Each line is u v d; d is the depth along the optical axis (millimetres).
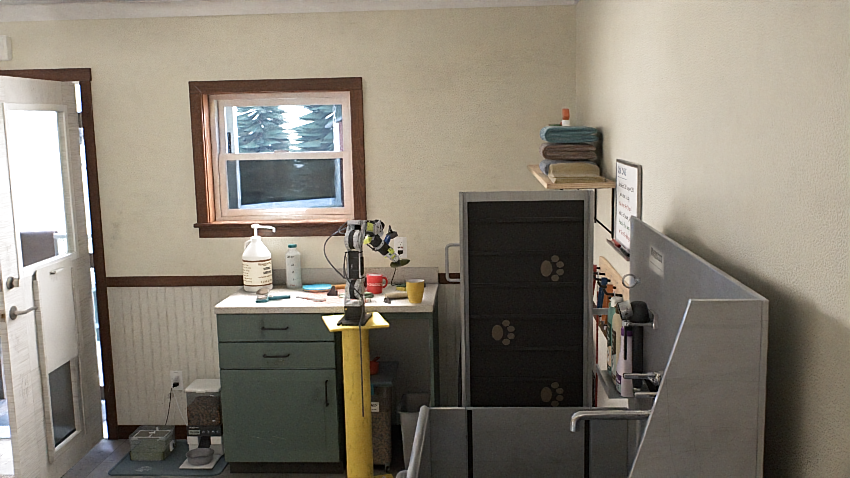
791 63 1369
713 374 1318
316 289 4387
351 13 4411
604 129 3421
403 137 4490
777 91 1434
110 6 4438
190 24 4469
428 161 4501
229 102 4662
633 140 2781
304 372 4140
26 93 4010
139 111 4553
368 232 4063
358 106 4462
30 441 3988
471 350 2592
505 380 2600
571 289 2550
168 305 4705
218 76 4500
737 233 1668
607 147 3347
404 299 4186
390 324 4625
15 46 4541
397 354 4647
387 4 4376
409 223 4556
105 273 4693
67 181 4445
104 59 4523
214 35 4470
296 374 4144
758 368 1313
